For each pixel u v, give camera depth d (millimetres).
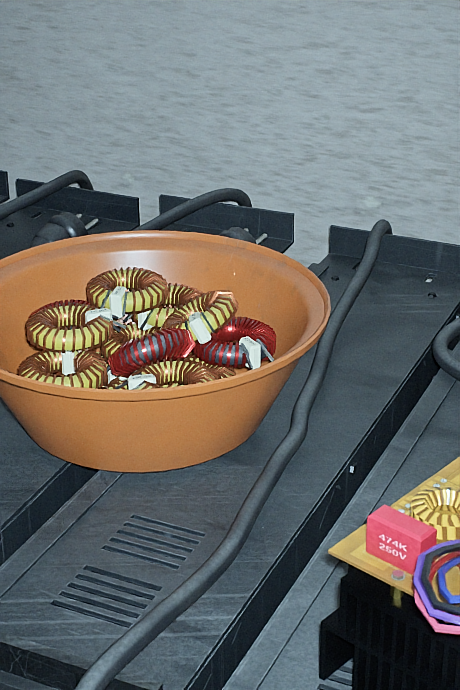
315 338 764
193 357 833
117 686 585
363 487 766
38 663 602
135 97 1231
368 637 581
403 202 1160
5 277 863
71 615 664
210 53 1178
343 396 875
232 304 814
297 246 1225
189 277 912
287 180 1200
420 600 511
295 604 666
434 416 849
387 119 1133
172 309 859
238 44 1163
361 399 871
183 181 1248
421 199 1151
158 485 775
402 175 1149
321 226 1205
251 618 687
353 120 1147
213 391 715
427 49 1091
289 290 855
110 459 765
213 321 804
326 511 780
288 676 621
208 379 767
